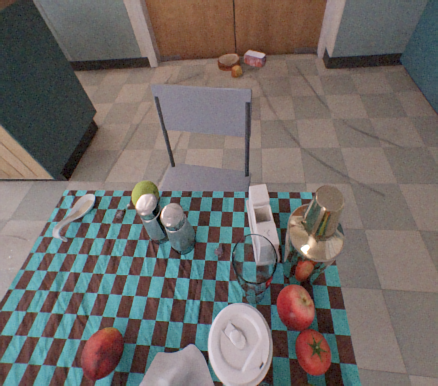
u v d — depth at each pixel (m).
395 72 2.129
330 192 0.292
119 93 2.355
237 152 1.737
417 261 1.191
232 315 0.313
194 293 0.469
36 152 1.440
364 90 2.024
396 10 1.888
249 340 0.298
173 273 0.495
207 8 2.224
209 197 0.597
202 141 1.839
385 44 2.071
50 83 1.537
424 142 1.631
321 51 2.341
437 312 1.063
